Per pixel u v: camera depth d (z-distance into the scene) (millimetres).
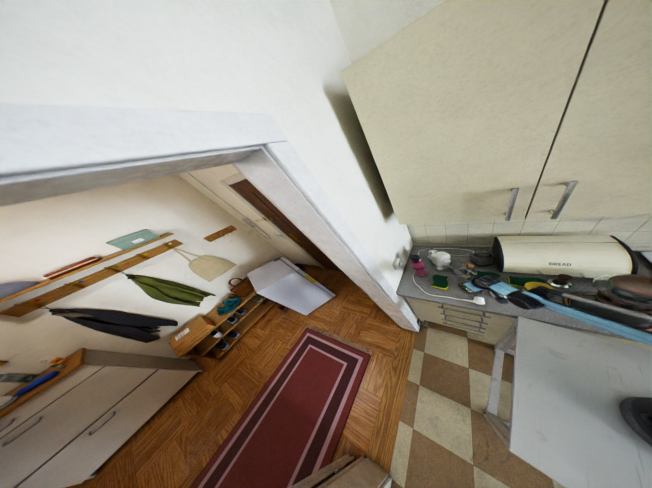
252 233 2282
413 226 1136
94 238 1293
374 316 1606
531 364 516
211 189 1701
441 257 887
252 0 301
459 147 445
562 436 395
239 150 279
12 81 137
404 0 444
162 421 1320
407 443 883
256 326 1928
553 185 444
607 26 253
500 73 322
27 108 134
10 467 914
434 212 651
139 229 1476
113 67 178
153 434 1258
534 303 436
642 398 390
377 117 452
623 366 461
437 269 1003
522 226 862
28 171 136
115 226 1373
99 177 190
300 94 390
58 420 1024
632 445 362
